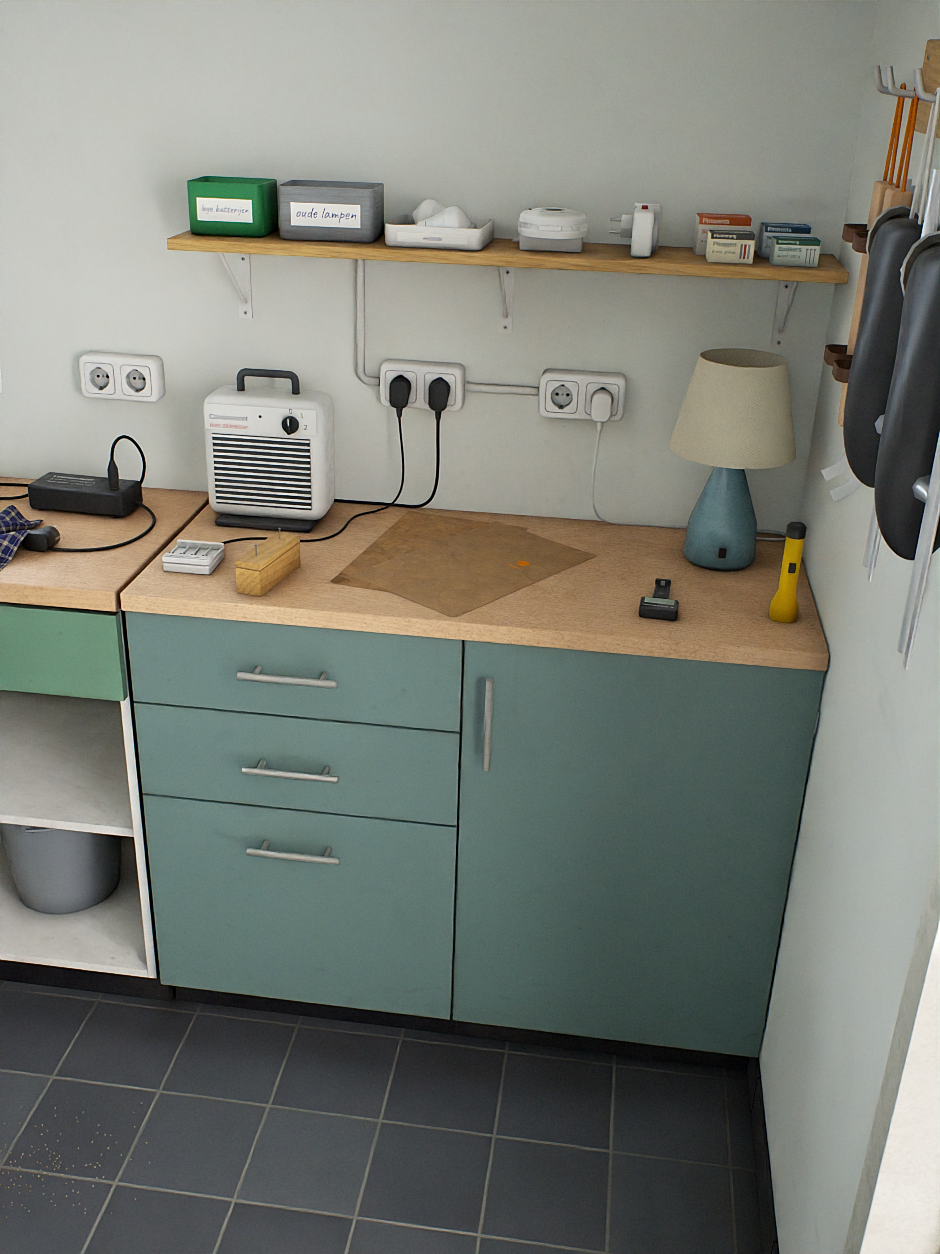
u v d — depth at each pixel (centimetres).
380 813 207.7
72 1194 200.6
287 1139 211.8
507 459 230.2
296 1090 221.7
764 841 199.3
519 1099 221.2
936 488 109.2
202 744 207.0
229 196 203.6
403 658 194.7
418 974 221.0
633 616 193.4
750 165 203.3
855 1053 146.2
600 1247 194.3
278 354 228.1
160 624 198.4
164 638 199.4
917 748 129.9
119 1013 238.0
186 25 206.7
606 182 207.6
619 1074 227.2
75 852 239.2
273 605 193.5
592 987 216.6
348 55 205.1
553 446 227.9
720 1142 213.6
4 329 233.7
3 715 256.3
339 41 204.4
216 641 198.3
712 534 208.8
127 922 244.2
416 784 204.2
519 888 210.0
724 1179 206.7
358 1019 236.8
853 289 191.1
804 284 209.9
